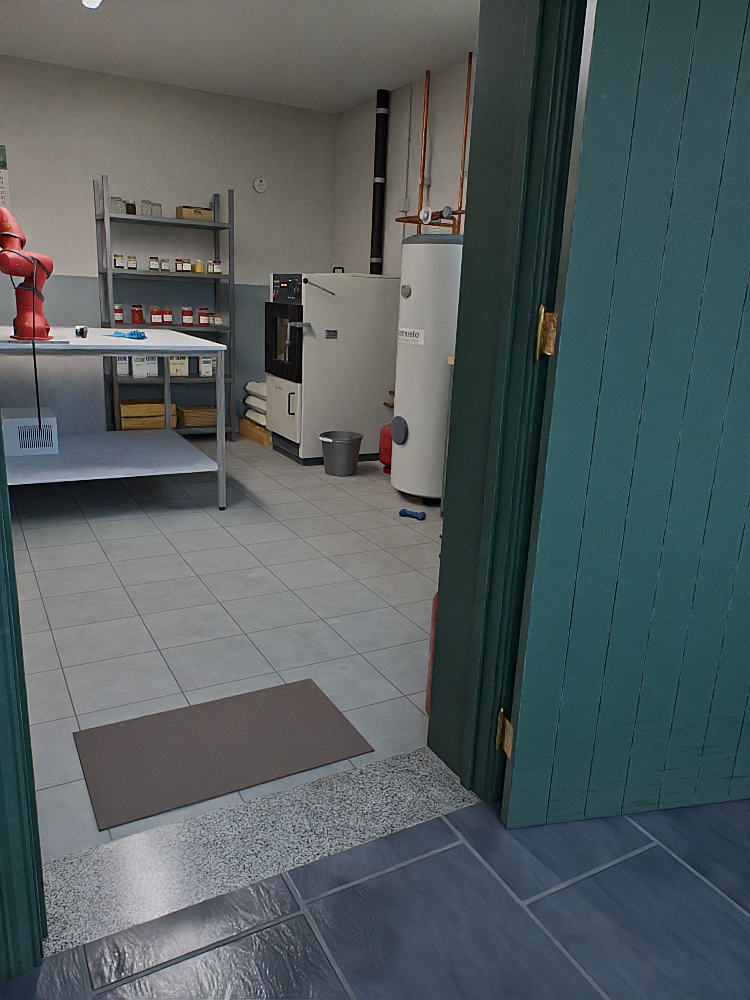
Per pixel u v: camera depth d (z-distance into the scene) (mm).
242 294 5973
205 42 4371
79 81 5061
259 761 1911
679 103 1337
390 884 1542
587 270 1383
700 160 1374
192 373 5886
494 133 1542
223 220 5754
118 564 3209
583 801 1734
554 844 1678
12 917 1272
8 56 4836
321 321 4920
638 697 1688
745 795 1848
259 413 5891
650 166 1356
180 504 4123
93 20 4095
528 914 1484
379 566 3330
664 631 1653
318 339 4943
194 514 3956
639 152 1344
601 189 1347
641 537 1571
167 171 5471
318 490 4546
